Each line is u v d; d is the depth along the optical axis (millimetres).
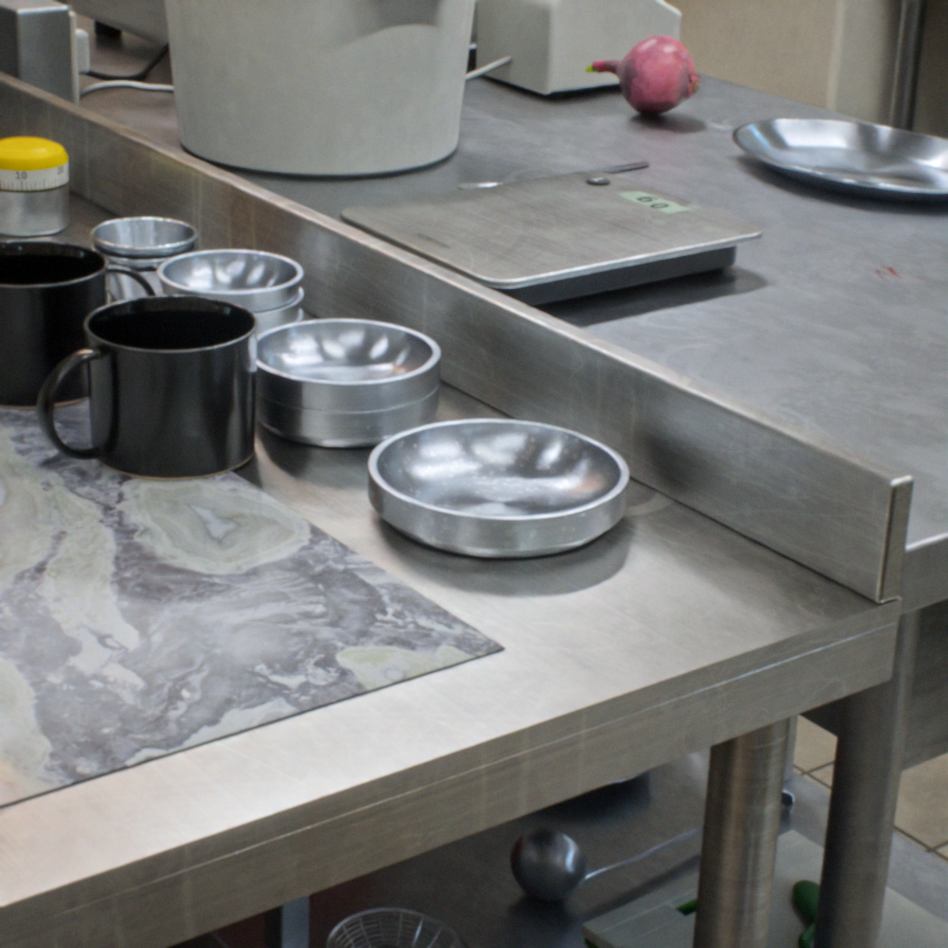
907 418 1278
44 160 1537
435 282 1288
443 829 906
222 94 1723
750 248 1596
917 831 2449
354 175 1739
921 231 1657
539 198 1590
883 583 1035
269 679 945
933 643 1283
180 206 1527
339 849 874
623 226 1529
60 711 911
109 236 1435
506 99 2024
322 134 1716
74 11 2342
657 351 1373
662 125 1950
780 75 3473
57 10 1841
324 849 868
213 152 1755
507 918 1964
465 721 919
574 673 963
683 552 1088
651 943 1875
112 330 1183
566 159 1822
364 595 1026
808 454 1057
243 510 1113
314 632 988
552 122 1945
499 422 1177
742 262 1562
